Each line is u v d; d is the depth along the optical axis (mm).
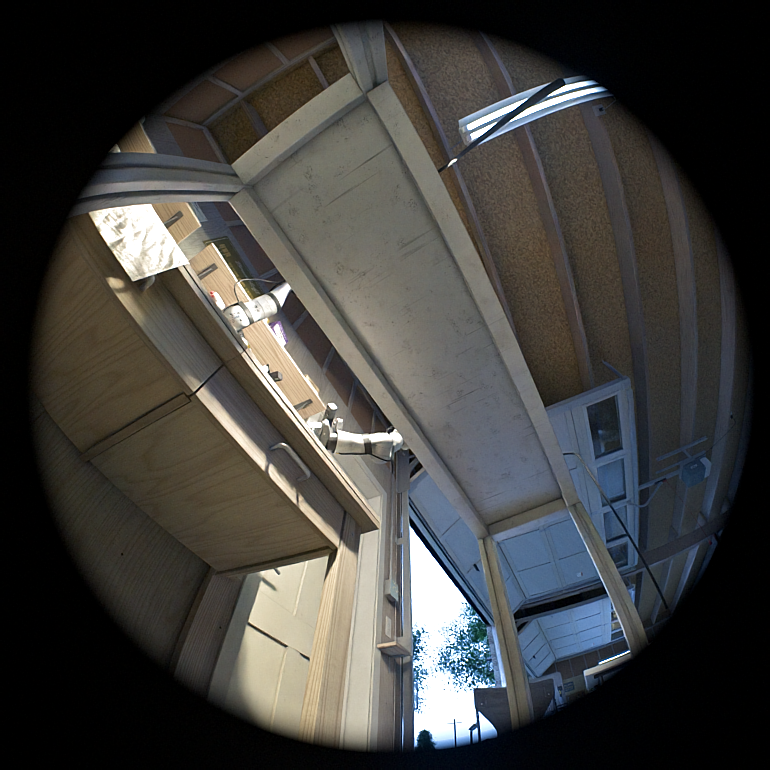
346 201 507
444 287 575
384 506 2531
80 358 555
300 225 527
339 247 544
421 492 3187
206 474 700
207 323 645
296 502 734
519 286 2937
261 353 1623
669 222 2552
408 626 1933
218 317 654
